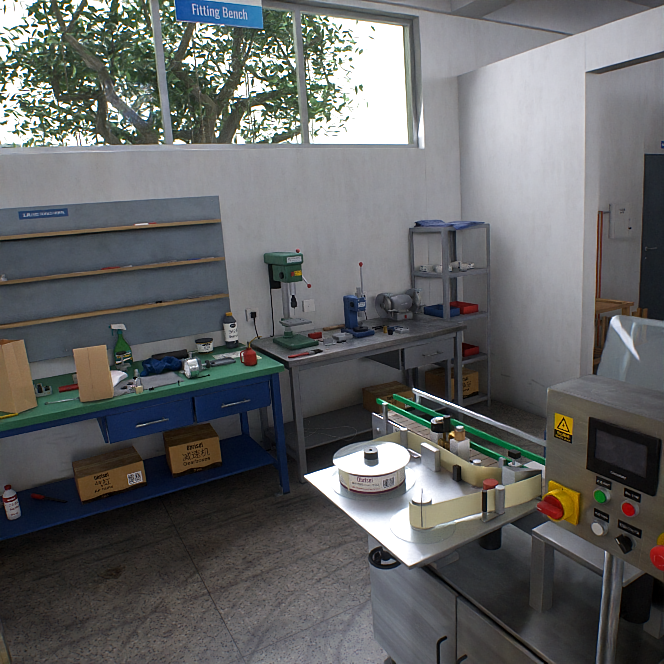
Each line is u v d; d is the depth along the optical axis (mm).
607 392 967
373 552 1545
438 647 1489
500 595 1399
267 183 3684
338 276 4070
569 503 989
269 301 3826
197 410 2930
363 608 2262
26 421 2478
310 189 3848
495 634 1309
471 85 4210
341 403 4259
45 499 3002
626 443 881
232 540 2822
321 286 4012
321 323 4060
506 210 4120
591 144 3474
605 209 5513
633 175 5669
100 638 2167
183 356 3366
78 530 2994
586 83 3368
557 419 1007
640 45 3011
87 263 3164
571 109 3482
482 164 4255
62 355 3172
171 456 3150
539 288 3967
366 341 3515
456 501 1358
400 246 4306
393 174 4171
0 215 2904
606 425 908
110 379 2692
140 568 2625
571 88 3454
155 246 3342
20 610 2351
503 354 4396
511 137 3957
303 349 3420
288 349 3446
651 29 2938
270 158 3666
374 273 4224
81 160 3101
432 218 4421
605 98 5265
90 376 2629
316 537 2802
